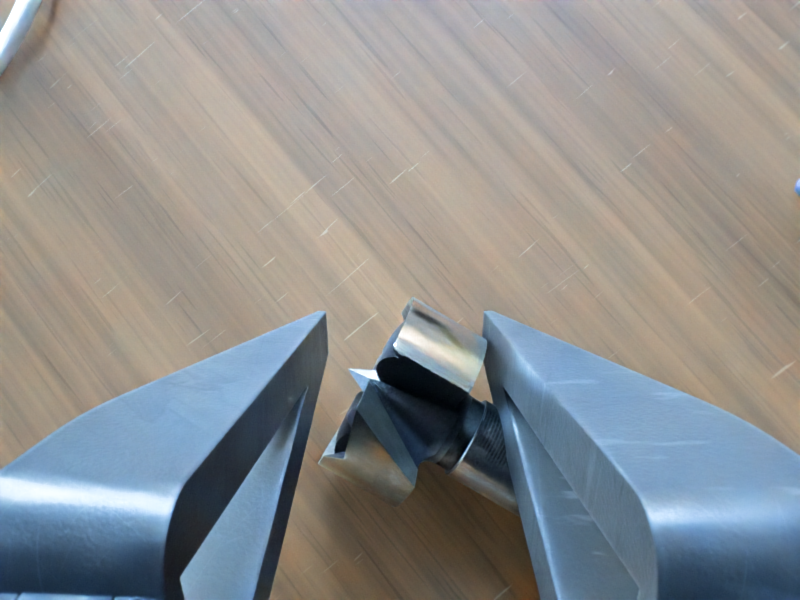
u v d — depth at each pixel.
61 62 0.171
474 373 0.124
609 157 0.155
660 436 0.083
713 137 0.153
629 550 0.074
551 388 0.099
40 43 0.172
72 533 0.071
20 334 0.164
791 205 0.150
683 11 0.156
